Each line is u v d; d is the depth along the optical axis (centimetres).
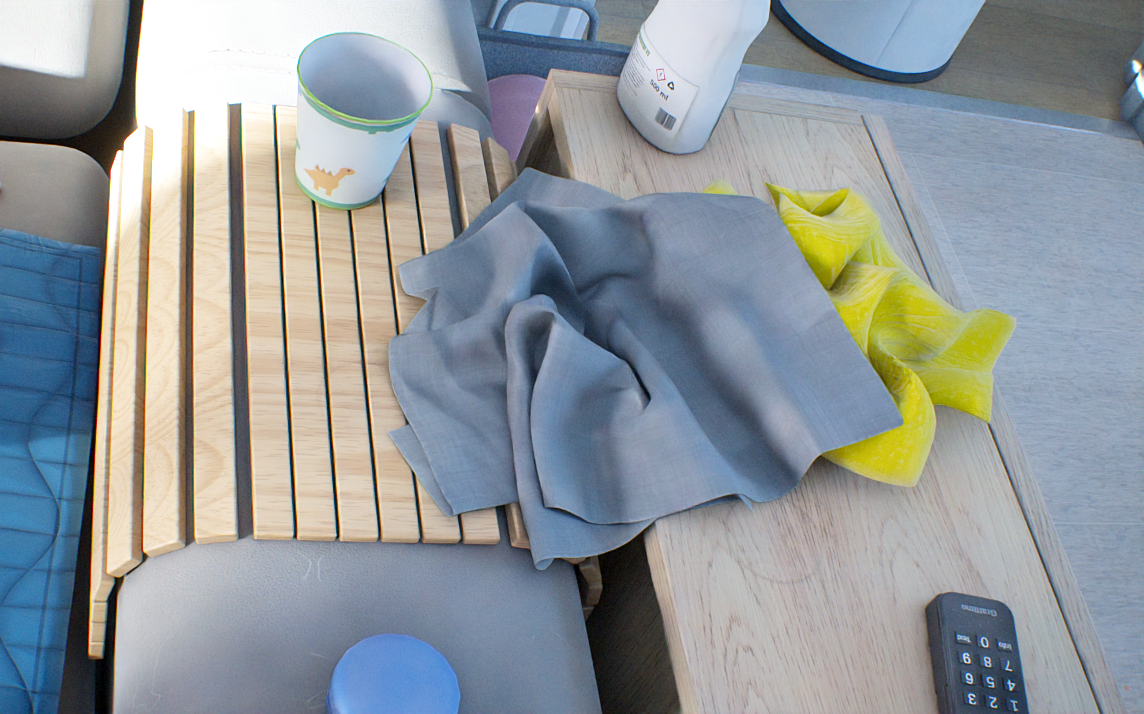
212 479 66.9
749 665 68.3
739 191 90.7
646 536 73.2
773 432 75.7
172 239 76.5
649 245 82.2
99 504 70.1
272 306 74.3
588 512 72.5
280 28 89.7
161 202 78.5
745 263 79.9
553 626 68.8
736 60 86.0
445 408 72.8
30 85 98.4
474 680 65.1
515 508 70.7
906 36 199.8
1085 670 74.5
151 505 66.7
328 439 70.1
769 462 76.4
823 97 198.5
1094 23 237.3
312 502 67.5
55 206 91.9
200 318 72.9
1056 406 172.0
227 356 71.4
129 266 77.2
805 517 75.2
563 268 78.5
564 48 144.2
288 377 72.0
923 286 89.4
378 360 74.1
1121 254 196.4
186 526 66.4
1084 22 236.4
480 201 84.1
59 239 90.4
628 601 78.2
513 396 72.3
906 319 80.3
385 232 80.8
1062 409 172.0
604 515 73.1
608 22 194.8
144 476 67.8
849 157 96.5
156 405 70.1
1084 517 161.3
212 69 86.5
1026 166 203.0
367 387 72.9
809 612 71.4
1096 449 169.2
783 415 74.6
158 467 67.8
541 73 146.7
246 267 75.5
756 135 94.9
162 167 80.2
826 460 78.2
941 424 82.7
